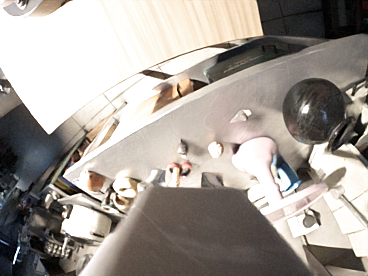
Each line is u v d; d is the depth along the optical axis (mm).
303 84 156
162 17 134
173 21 139
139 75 964
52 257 717
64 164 922
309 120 150
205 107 256
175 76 715
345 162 182
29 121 1141
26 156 1696
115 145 322
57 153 1594
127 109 851
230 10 124
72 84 188
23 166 2008
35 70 149
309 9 446
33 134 1305
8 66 117
